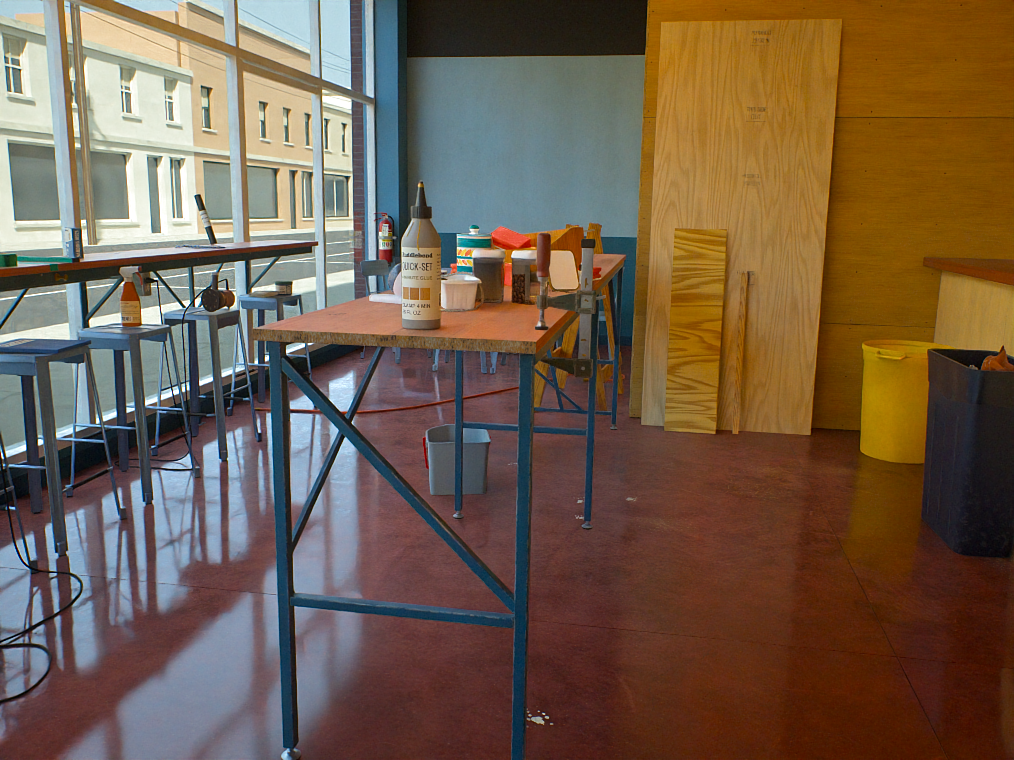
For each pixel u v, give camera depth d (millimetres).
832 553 3486
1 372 3271
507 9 8263
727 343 5351
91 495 3999
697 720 2326
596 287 3190
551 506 3971
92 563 3253
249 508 3869
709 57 5165
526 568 1919
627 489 4233
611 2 8089
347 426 1933
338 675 2514
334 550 3419
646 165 5375
